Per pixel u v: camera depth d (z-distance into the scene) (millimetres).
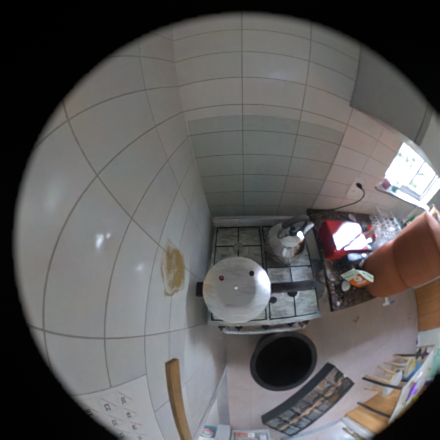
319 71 138
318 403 586
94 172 89
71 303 55
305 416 507
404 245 274
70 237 66
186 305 395
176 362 231
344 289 479
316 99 239
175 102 223
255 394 807
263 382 611
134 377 103
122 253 161
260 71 178
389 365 639
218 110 301
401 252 286
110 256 135
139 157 174
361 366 799
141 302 193
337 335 1073
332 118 287
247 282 407
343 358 918
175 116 252
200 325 500
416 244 214
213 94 247
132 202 180
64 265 56
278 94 249
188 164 413
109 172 116
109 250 133
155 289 245
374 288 425
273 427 464
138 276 196
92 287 95
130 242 181
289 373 760
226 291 393
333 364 903
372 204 653
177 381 200
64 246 57
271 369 879
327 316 1194
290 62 134
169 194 311
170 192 315
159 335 222
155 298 240
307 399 642
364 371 744
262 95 257
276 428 450
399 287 301
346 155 412
